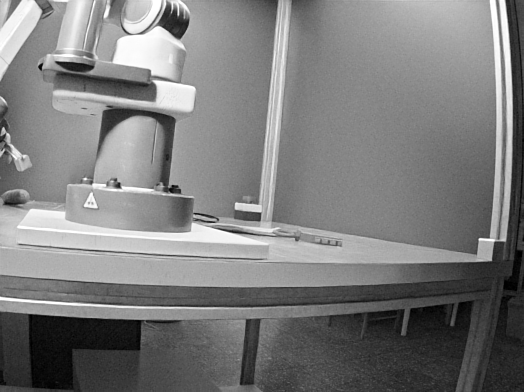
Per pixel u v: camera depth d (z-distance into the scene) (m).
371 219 1.119
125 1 0.572
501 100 0.734
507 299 4.678
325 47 1.378
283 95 1.603
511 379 2.119
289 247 0.688
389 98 1.091
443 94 0.923
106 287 0.429
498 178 0.735
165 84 0.532
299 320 3.474
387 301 0.591
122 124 0.527
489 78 0.803
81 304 0.419
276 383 2.130
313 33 1.451
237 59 1.564
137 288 0.443
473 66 0.842
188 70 1.487
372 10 1.167
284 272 0.506
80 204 0.500
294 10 1.585
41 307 0.400
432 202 0.935
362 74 1.198
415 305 0.617
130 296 0.441
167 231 0.520
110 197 0.491
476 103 0.835
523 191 5.967
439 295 0.645
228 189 1.564
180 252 0.465
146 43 0.530
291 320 3.456
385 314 3.843
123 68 0.491
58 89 0.475
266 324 3.277
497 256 0.697
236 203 1.506
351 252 0.689
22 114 1.251
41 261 0.391
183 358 1.210
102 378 0.977
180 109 0.541
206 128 1.523
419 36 0.996
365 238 1.077
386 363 2.506
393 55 1.083
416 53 1.005
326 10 1.386
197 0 1.489
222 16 1.533
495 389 1.995
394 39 1.080
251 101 1.592
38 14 0.675
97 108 0.534
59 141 1.309
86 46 0.483
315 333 3.124
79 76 0.481
